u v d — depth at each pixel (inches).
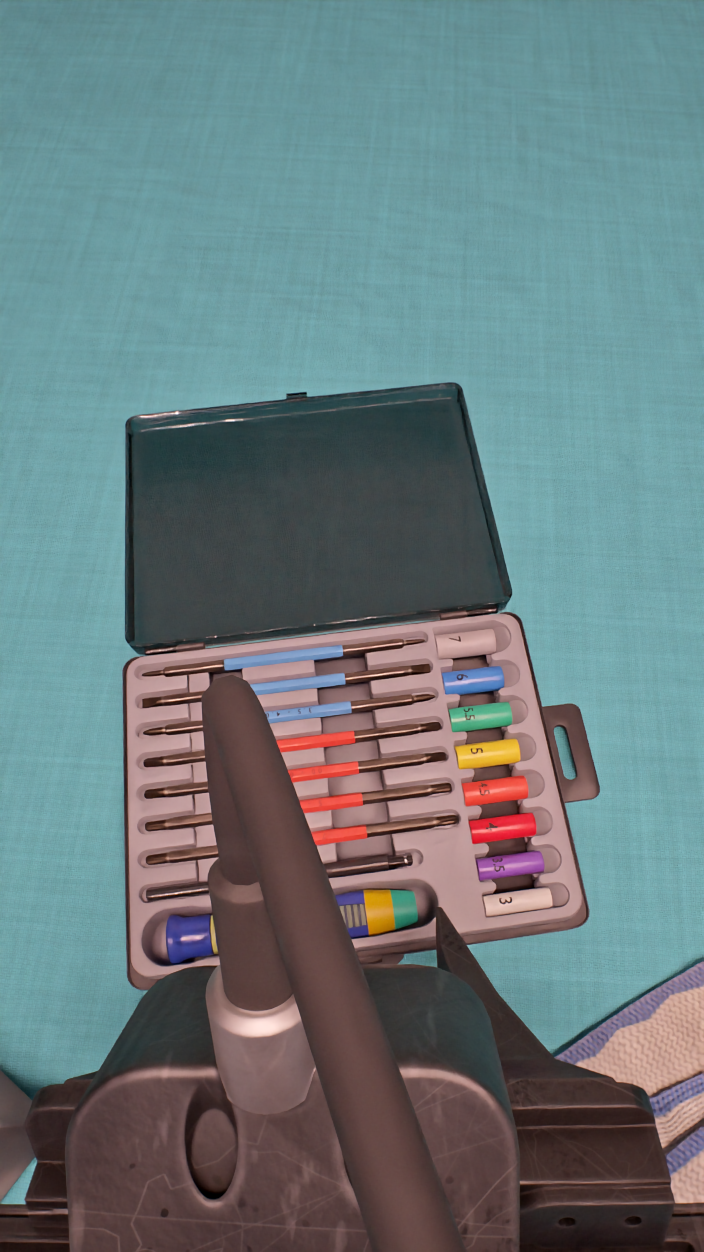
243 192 17.55
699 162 18.07
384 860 10.92
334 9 20.52
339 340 15.77
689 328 15.95
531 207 17.39
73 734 12.42
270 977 3.14
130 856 10.94
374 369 15.46
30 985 10.94
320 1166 3.44
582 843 11.77
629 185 17.72
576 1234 6.12
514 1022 7.70
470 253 16.79
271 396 15.18
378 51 19.75
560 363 15.55
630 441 14.79
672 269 16.64
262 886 2.16
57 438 14.76
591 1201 5.95
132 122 18.57
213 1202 3.45
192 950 10.55
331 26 20.20
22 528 13.96
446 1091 3.41
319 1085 3.42
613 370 15.49
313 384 15.30
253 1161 3.44
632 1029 10.48
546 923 10.78
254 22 20.26
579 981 11.00
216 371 15.43
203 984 4.17
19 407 15.06
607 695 12.73
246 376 15.38
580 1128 6.37
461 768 11.59
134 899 10.71
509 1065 7.02
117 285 16.37
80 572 13.60
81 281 16.42
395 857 10.96
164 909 10.68
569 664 12.94
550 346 15.73
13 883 11.50
